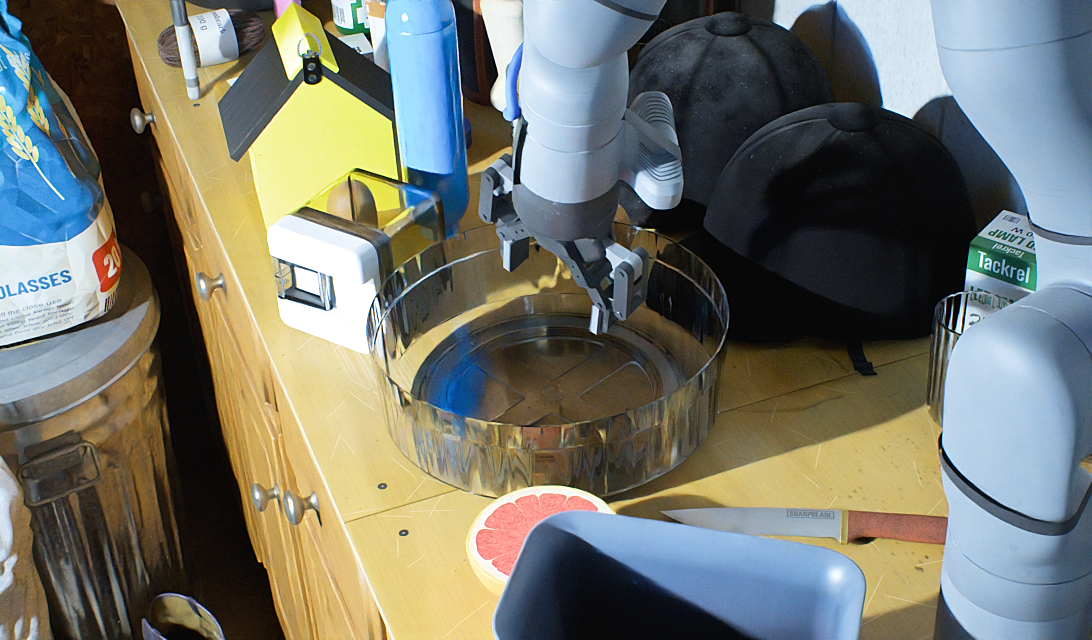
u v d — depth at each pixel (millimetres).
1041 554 908
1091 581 942
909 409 1335
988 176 1457
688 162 1530
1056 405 847
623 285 1144
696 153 1525
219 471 2690
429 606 1176
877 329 1386
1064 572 924
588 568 1049
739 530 1218
